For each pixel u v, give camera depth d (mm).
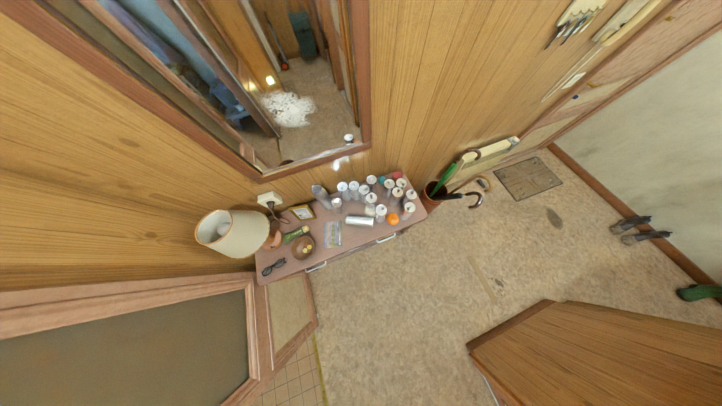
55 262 341
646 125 1352
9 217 311
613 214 1659
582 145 1753
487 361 1019
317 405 1120
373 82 471
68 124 305
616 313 1046
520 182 1845
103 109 307
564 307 1177
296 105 432
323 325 1321
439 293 1400
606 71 950
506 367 929
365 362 1215
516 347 1028
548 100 989
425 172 1276
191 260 610
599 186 1734
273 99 398
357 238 850
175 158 442
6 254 297
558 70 756
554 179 1851
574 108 1286
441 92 603
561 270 1448
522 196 1769
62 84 263
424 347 1244
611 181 1645
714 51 1032
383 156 843
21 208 326
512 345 1055
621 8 564
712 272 1294
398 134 729
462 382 1152
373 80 465
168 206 582
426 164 1144
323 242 845
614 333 852
